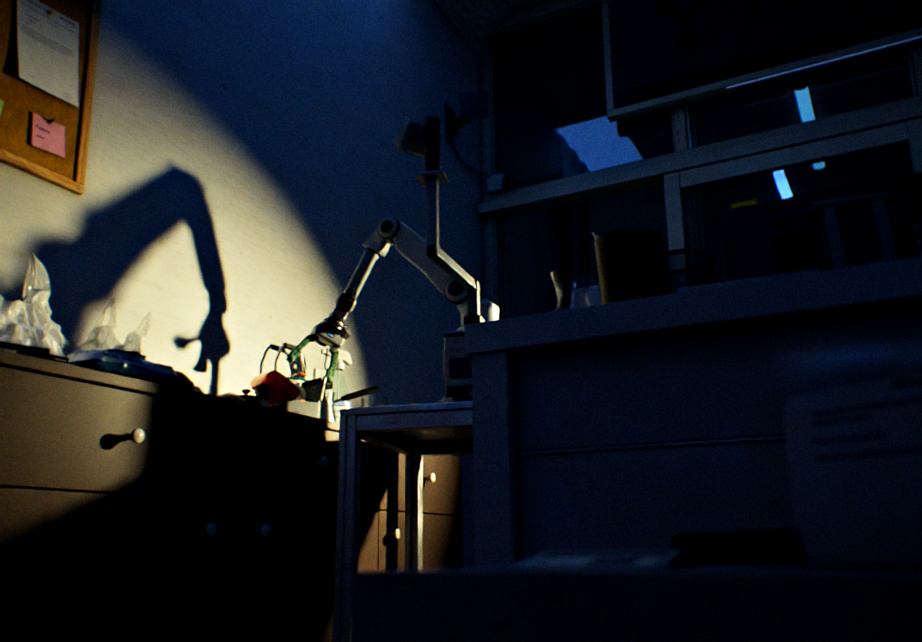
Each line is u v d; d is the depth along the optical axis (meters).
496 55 4.304
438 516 2.578
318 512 2.051
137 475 1.584
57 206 1.889
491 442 1.028
